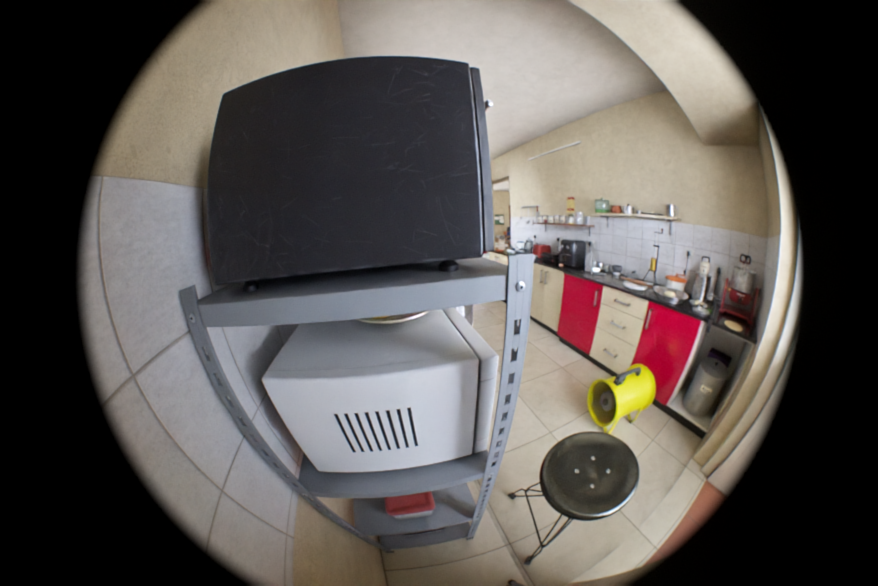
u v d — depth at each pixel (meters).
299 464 0.327
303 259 0.190
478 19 0.728
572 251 2.239
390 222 0.204
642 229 1.559
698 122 0.452
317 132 0.166
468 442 0.341
